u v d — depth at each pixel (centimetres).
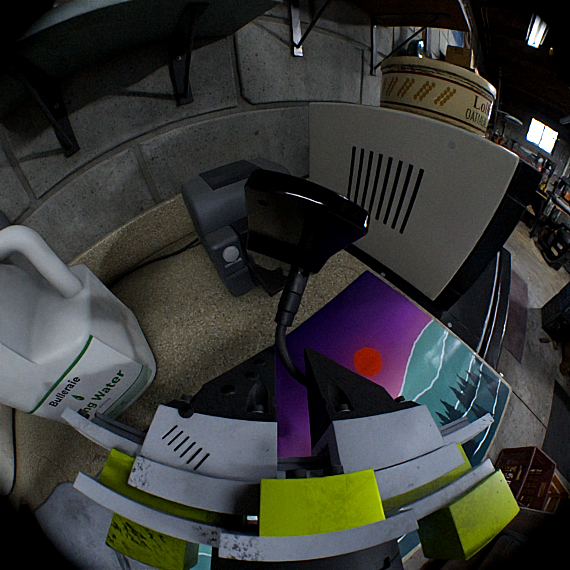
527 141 151.9
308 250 8.5
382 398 6.7
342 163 28.5
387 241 30.1
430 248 23.8
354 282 25.6
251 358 9.9
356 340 20.2
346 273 26.9
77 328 9.5
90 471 8.1
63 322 9.1
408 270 29.3
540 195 129.2
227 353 20.2
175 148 25.8
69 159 14.1
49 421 10.1
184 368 19.0
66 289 10.6
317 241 7.2
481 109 10.7
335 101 37.9
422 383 15.9
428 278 26.5
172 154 26.1
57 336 8.0
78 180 17.1
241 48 18.9
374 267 35.2
